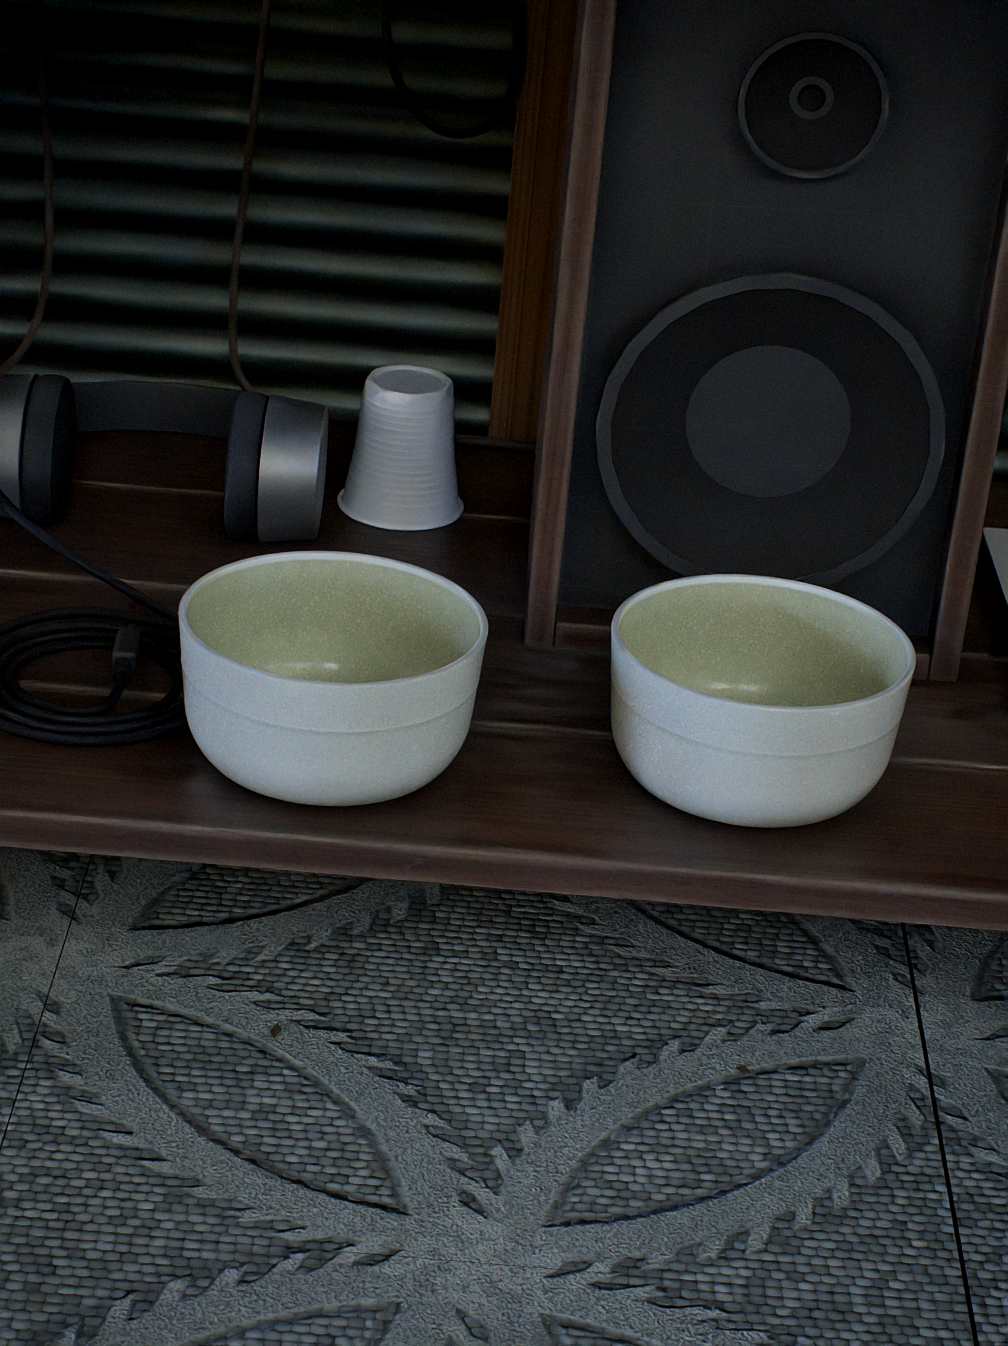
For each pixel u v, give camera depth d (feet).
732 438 4.727
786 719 4.189
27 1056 4.785
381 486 5.187
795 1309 4.372
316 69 5.968
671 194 4.544
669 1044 4.978
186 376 6.293
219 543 5.087
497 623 4.896
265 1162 4.584
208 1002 4.972
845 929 5.365
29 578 4.897
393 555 5.105
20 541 5.025
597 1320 4.310
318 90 5.992
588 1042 4.962
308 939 5.178
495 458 5.539
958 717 4.730
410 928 5.240
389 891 5.347
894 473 4.700
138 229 6.146
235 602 4.481
